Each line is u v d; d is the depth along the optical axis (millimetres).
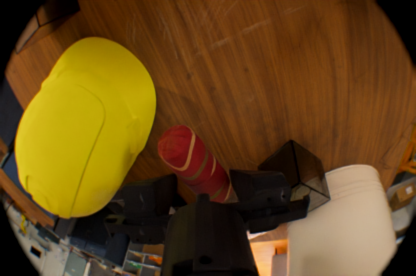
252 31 181
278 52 192
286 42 182
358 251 181
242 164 320
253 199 144
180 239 98
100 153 193
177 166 188
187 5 169
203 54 207
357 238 196
